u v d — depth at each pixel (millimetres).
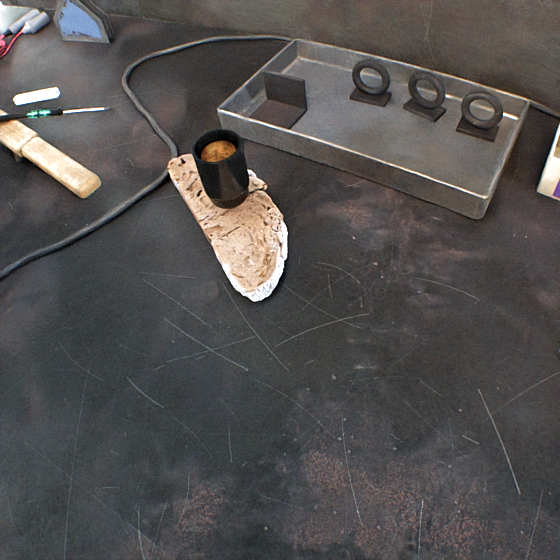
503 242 383
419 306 359
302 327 361
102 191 473
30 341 382
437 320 351
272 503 293
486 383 319
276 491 297
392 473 294
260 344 357
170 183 466
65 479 314
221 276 396
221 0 658
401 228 402
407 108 480
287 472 303
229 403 334
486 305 353
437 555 262
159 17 753
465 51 523
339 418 319
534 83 502
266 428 321
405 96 498
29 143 479
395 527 275
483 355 331
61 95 597
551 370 317
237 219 410
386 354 341
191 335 368
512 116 462
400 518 278
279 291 381
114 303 394
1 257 441
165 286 397
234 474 306
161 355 361
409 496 285
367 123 478
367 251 393
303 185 443
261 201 420
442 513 276
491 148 440
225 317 374
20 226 462
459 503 278
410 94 474
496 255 376
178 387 345
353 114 488
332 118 488
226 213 417
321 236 407
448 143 449
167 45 632
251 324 368
